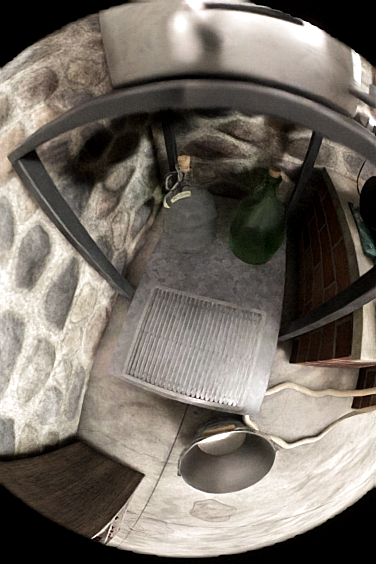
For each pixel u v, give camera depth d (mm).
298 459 370
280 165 597
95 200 489
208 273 653
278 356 613
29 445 195
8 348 241
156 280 656
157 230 908
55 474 162
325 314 294
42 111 161
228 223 745
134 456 455
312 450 376
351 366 455
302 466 338
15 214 237
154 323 563
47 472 145
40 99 131
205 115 500
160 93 71
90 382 608
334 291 420
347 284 357
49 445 288
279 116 67
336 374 531
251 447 399
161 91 70
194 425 525
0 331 224
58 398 408
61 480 150
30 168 157
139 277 802
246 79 83
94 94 264
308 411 485
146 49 60
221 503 291
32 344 332
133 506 268
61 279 421
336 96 61
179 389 470
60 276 418
